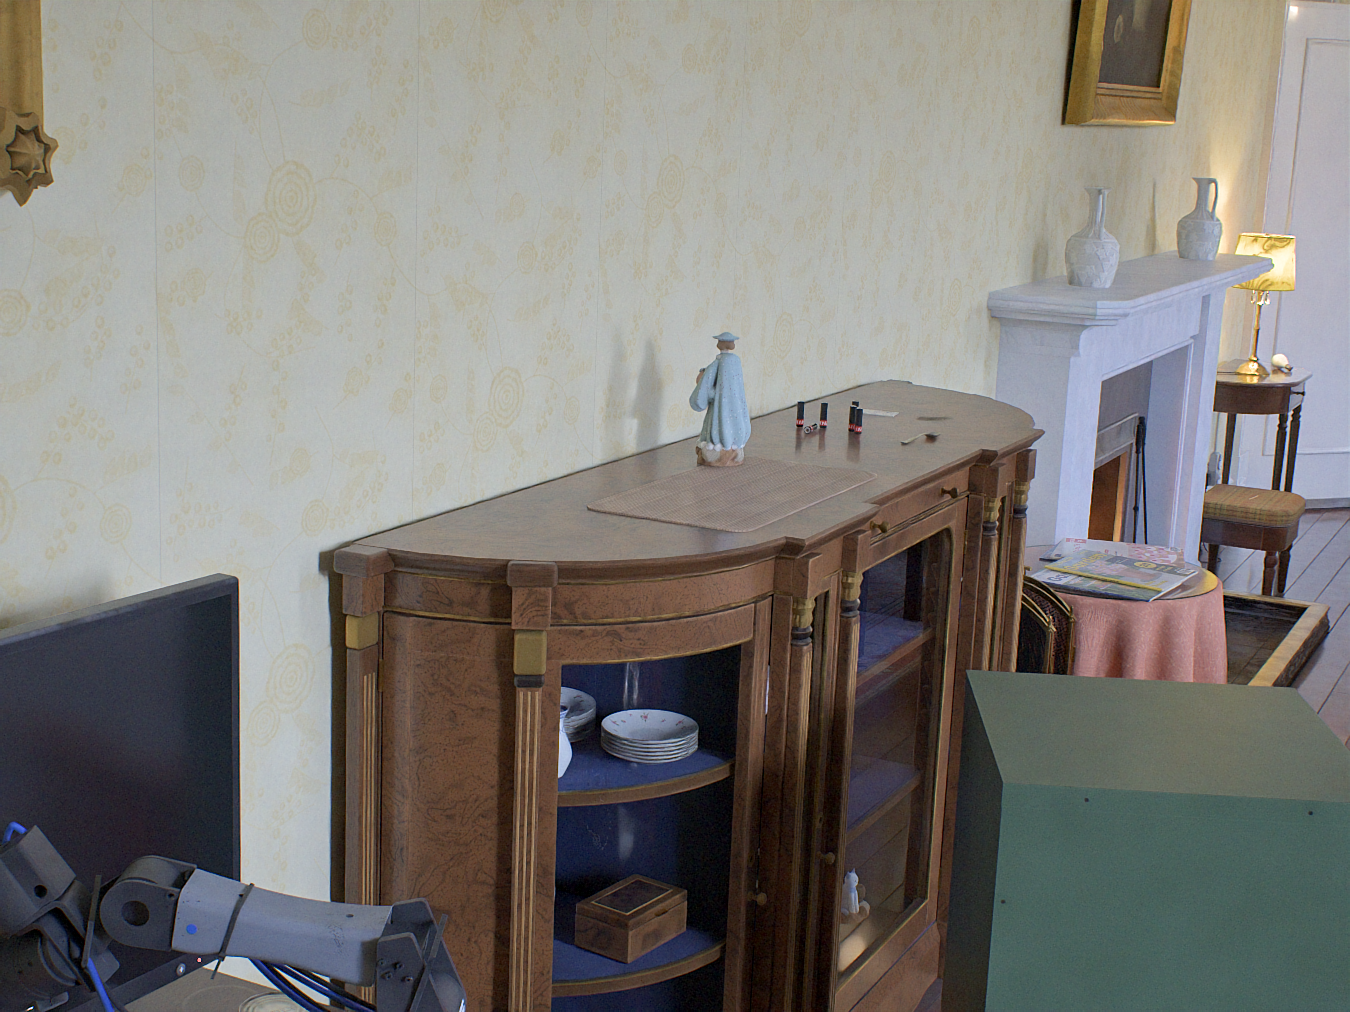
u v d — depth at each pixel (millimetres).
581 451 3219
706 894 2954
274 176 2418
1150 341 5949
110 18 2132
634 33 3191
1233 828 2460
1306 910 2478
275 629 2542
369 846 2704
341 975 1574
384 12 2575
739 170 3619
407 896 2717
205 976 2235
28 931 1582
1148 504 6699
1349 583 7447
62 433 2150
